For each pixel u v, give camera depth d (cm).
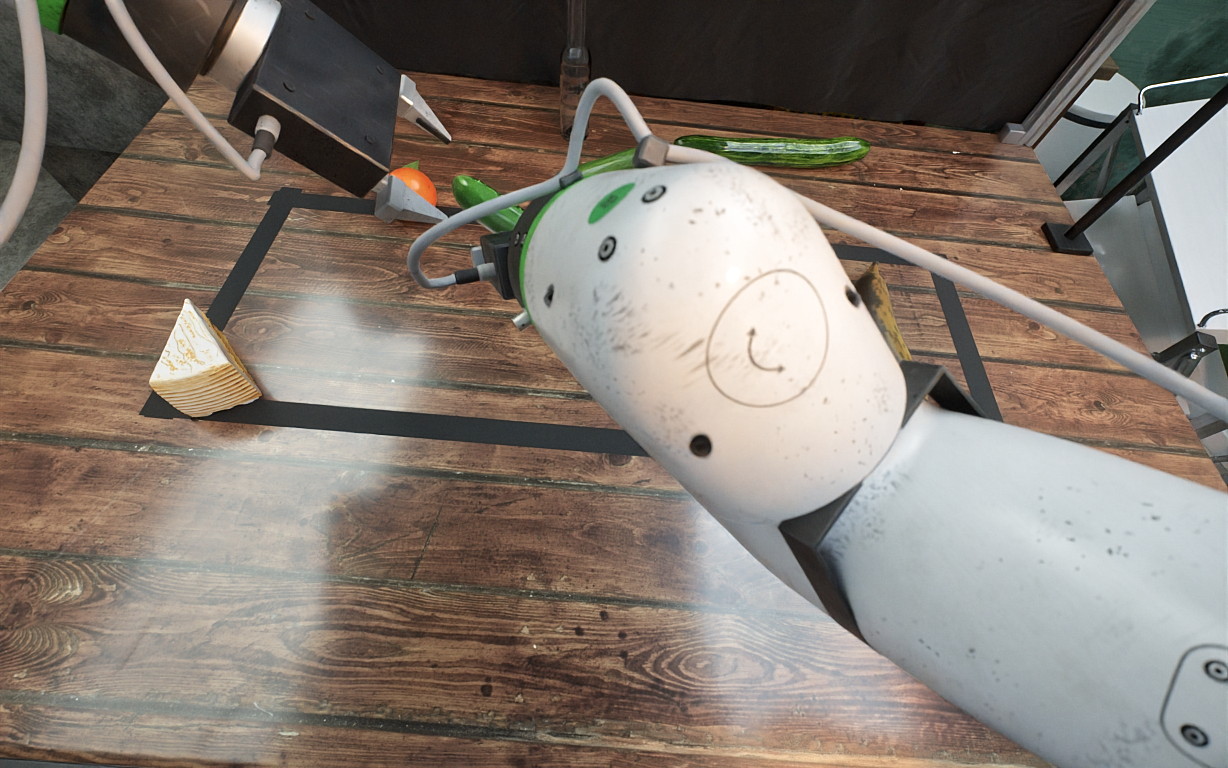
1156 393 72.3
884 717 49.9
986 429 19.1
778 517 19.7
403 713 47.4
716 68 96.7
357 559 53.9
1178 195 104.0
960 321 76.6
